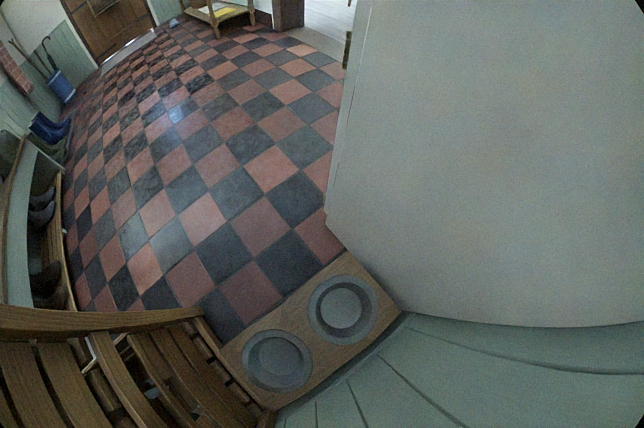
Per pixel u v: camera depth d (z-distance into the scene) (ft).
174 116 2.863
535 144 0.304
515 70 0.247
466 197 0.597
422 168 0.698
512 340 0.598
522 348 0.509
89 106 3.197
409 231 1.031
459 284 0.899
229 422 1.070
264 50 3.522
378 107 0.677
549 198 0.329
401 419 0.686
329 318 1.790
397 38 0.425
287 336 1.561
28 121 1.611
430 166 0.659
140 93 3.157
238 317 1.981
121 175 2.473
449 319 1.217
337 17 4.319
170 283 2.033
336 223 1.984
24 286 0.734
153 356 1.014
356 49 0.575
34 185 1.761
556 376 0.258
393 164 0.820
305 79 3.167
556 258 0.361
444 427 0.474
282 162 2.590
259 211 2.369
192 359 1.393
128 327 0.863
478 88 0.353
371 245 1.601
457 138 0.500
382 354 1.500
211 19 3.179
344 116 0.897
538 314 0.486
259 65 3.313
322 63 3.363
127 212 2.281
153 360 0.984
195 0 3.933
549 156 0.284
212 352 1.823
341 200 1.527
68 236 2.056
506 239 0.525
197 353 1.525
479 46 0.278
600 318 0.202
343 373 1.620
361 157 0.977
